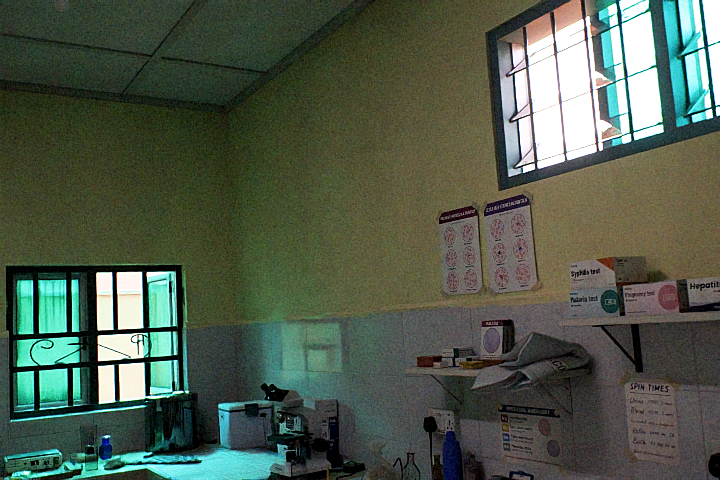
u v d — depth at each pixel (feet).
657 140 5.967
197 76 12.468
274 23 10.496
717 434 5.427
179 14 10.005
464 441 7.954
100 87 12.711
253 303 13.081
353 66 10.116
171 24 10.311
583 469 6.525
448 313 8.212
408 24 8.992
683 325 5.680
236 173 13.840
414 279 8.835
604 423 6.329
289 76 11.889
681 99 5.910
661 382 5.839
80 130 12.725
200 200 13.751
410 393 8.834
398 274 9.137
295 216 11.654
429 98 8.600
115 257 12.770
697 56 6.120
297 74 11.636
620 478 6.179
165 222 13.332
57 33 10.369
